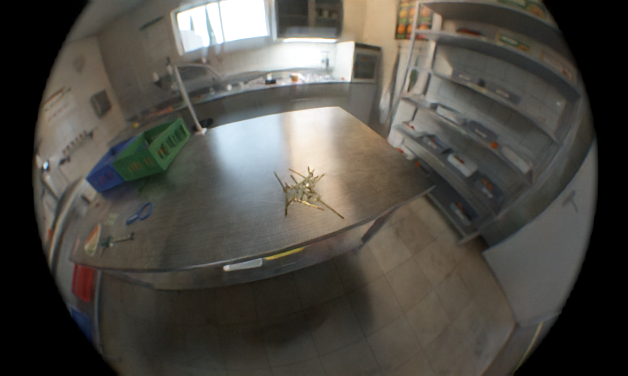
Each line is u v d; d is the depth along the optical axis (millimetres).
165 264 200
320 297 780
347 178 403
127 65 842
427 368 287
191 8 919
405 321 594
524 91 362
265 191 370
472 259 788
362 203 339
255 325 618
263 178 406
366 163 452
